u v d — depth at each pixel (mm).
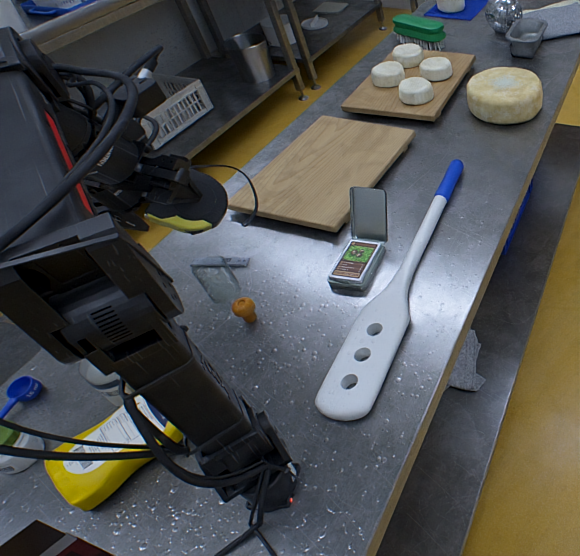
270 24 3310
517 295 1734
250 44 2938
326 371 805
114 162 574
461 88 1458
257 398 773
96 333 407
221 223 1054
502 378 1509
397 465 700
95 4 1906
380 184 1144
